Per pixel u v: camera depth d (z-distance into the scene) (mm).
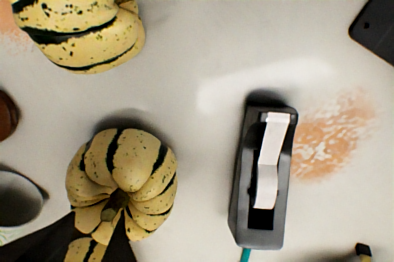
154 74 347
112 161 290
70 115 368
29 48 346
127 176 286
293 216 393
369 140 356
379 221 388
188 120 361
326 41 325
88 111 365
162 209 308
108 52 252
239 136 364
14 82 359
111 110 363
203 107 355
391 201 378
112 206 289
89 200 313
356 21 309
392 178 369
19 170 396
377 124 349
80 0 220
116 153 295
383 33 309
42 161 390
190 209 399
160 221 315
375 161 363
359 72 333
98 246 379
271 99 348
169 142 371
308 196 383
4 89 363
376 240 397
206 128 363
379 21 306
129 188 293
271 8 318
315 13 317
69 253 367
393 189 373
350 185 375
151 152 310
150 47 338
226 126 361
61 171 393
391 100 340
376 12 304
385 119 347
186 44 334
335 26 320
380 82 335
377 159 362
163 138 370
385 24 307
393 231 391
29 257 182
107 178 288
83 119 369
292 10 317
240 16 322
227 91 348
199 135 366
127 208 319
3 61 352
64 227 226
